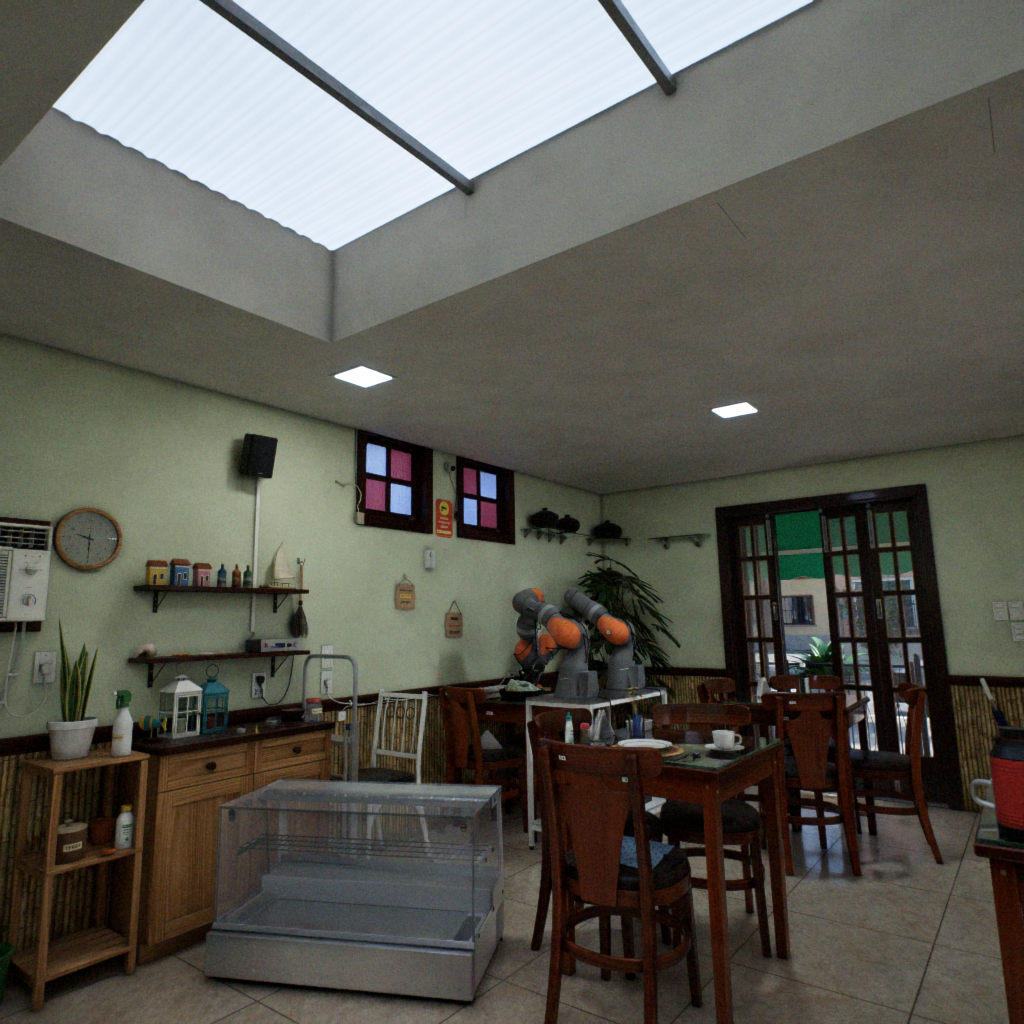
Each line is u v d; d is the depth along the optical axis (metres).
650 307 2.612
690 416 4.029
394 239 2.721
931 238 2.165
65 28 1.356
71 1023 2.254
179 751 2.763
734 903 3.114
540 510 5.656
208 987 2.464
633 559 6.193
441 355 3.047
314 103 2.131
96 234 2.182
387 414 3.894
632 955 2.483
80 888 2.752
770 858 2.667
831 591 5.313
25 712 2.675
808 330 2.846
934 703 4.768
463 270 2.466
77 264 2.236
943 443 4.764
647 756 2.121
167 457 3.233
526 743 4.102
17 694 2.661
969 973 2.474
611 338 2.894
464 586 4.802
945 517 4.780
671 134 2.011
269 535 3.619
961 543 4.706
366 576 4.111
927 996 2.329
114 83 2.030
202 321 2.668
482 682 4.805
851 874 3.440
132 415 3.127
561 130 2.263
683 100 2.000
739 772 2.439
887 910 3.013
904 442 4.717
